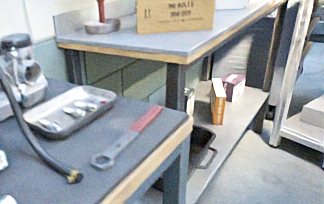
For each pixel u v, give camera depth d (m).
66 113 0.572
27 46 0.585
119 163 0.413
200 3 0.711
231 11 0.935
